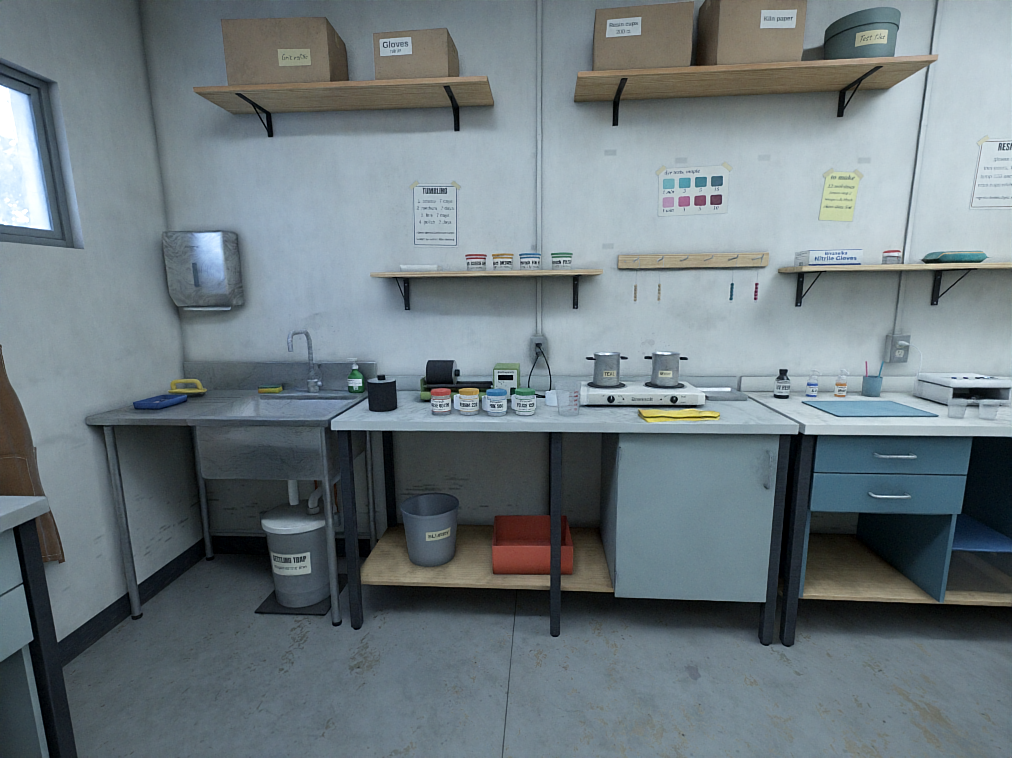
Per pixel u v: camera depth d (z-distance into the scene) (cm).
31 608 123.4
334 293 247.1
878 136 218.3
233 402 229.3
